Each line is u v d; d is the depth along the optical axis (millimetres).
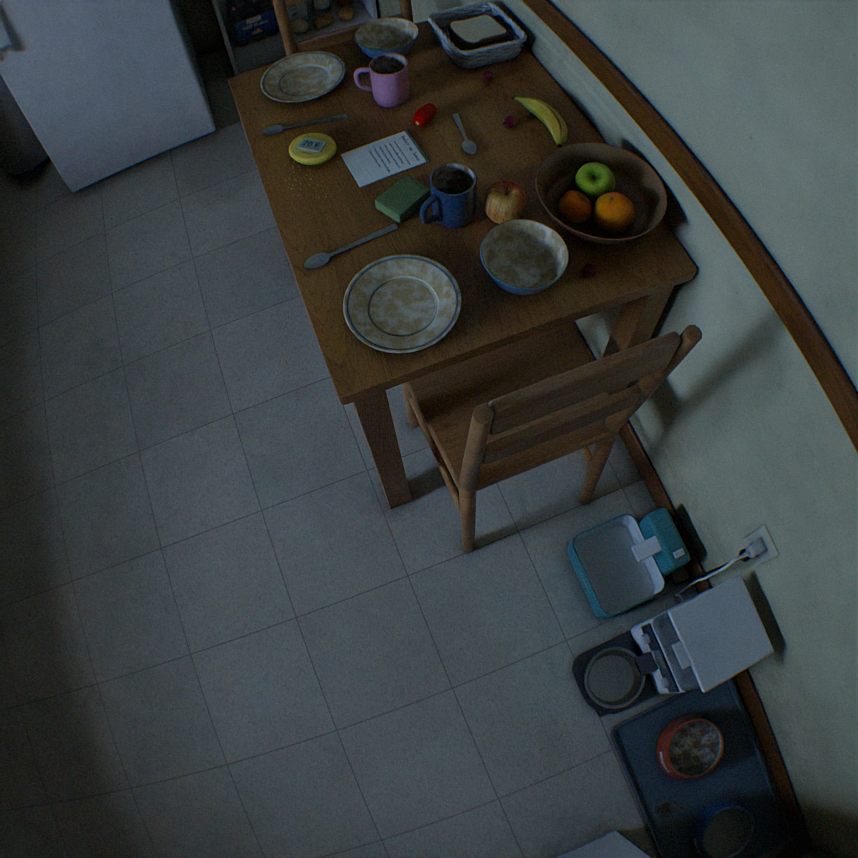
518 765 1500
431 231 1197
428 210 1217
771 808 1384
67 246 2199
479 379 1393
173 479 1828
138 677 1615
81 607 1692
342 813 1469
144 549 1752
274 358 1959
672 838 1386
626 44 1034
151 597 1700
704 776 1445
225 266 2103
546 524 1731
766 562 1256
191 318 2032
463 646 1622
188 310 2045
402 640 1635
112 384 1958
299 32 2447
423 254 1178
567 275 1147
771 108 768
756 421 1140
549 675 1582
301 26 2424
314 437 1856
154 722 1567
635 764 1475
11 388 1979
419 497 1776
